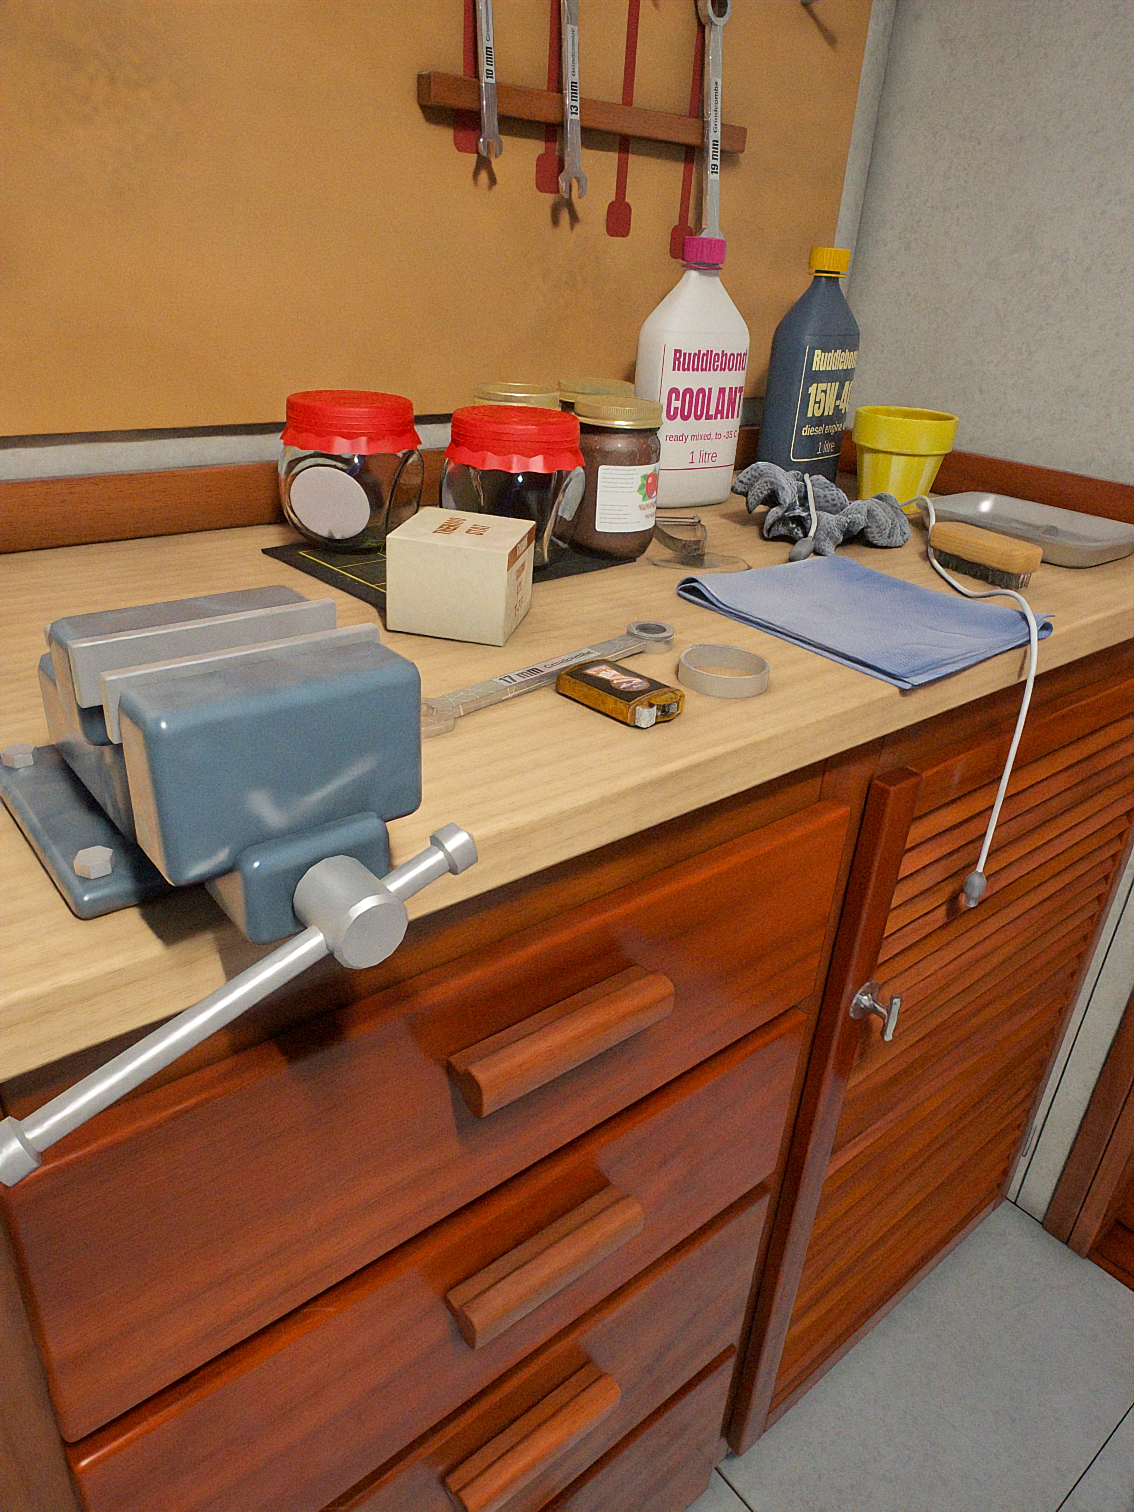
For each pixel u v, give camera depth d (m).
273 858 0.319
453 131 0.840
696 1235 0.751
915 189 1.152
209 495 0.822
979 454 1.116
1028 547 0.813
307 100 0.760
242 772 0.310
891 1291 1.134
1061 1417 1.131
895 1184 1.008
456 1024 0.474
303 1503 0.545
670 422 0.969
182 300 0.758
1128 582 0.870
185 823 0.304
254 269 0.782
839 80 1.087
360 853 0.338
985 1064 1.033
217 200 0.747
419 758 0.354
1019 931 0.940
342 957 0.309
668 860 0.569
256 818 0.319
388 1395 0.557
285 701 0.311
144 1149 0.385
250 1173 0.425
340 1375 0.522
